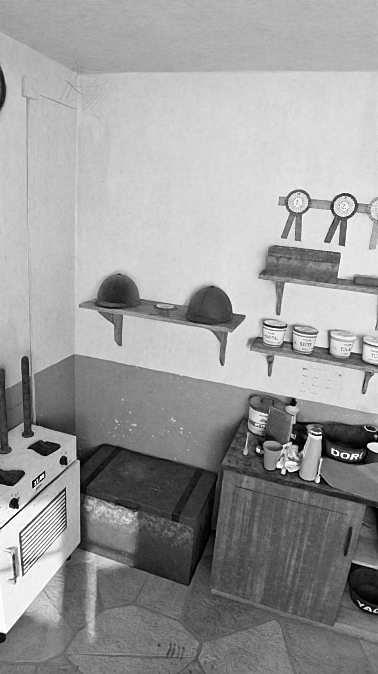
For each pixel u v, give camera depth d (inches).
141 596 81.73
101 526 88.14
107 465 94.34
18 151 72.23
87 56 72.58
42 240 82.73
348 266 77.13
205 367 91.25
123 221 88.94
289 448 75.27
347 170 73.16
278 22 53.18
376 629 73.51
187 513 81.45
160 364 94.53
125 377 98.29
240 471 71.78
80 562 88.48
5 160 69.77
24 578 70.41
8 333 77.97
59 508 77.93
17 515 66.71
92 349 99.25
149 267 89.68
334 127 72.11
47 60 74.68
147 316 79.33
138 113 82.23
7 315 76.92
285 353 76.81
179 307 87.06
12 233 74.51
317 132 73.17
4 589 65.44
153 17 54.85
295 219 77.34
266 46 61.64
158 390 96.34
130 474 91.89
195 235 84.81
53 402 95.85
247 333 86.43
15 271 76.95
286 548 73.03
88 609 77.94
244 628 76.75
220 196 81.33
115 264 92.02
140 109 81.91
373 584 82.54
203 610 79.81
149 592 82.78
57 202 85.17
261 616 79.34
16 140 71.29
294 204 76.31
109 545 88.82
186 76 77.70
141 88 80.83
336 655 72.47
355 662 71.34
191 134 80.12
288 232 78.29
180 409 95.74
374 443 73.48
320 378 83.71
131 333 94.92
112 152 85.90
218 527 76.60
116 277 84.16
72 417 104.82
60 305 92.24
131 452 100.10
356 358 77.01
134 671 67.56
